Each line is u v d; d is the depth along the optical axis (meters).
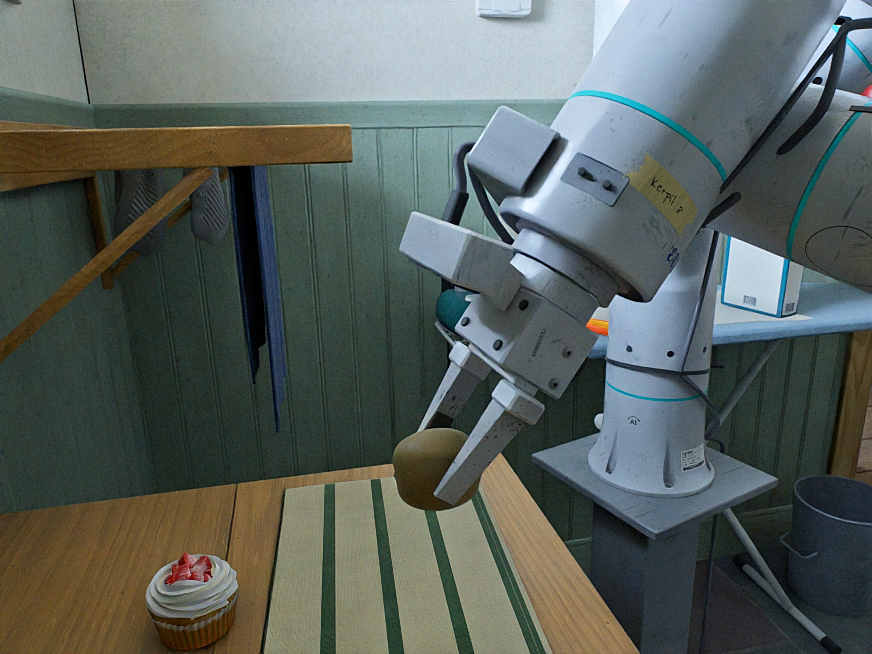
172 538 0.618
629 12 0.335
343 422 1.606
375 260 1.516
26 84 0.992
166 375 1.480
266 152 0.670
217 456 1.558
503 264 0.296
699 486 0.794
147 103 1.327
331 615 0.504
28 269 0.937
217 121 1.359
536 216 0.320
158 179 1.137
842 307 1.437
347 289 1.520
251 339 0.804
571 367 0.338
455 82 1.451
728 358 1.810
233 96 1.359
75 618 0.516
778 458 1.946
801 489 1.860
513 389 0.324
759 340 1.303
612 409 0.817
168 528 0.634
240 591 0.543
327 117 1.405
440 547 0.585
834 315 1.377
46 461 0.943
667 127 0.306
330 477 0.723
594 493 0.798
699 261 0.744
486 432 0.329
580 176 0.315
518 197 0.335
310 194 1.446
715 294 0.759
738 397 1.586
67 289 0.665
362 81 1.408
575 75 1.506
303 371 1.549
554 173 0.322
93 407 1.168
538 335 0.326
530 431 1.731
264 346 1.512
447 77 1.445
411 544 0.590
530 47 1.467
